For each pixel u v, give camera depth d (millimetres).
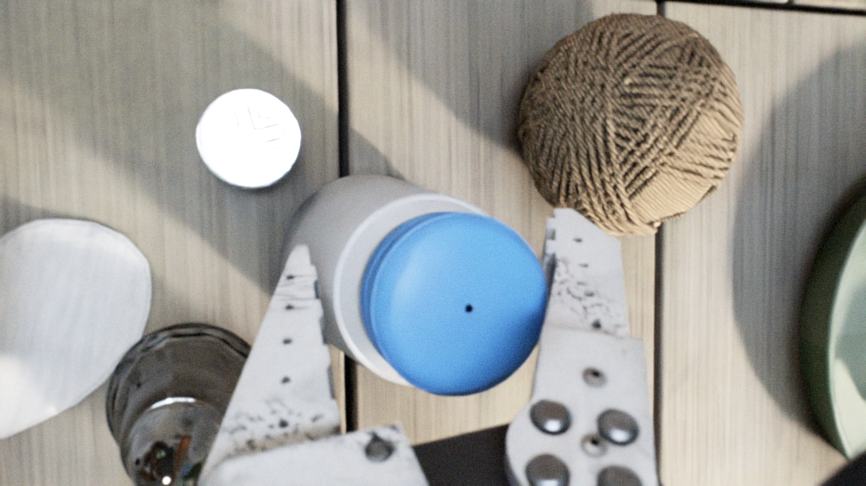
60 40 212
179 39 222
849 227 283
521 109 225
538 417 102
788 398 297
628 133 195
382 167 242
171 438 157
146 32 219
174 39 221
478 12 248
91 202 218
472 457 106
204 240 228
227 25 225
